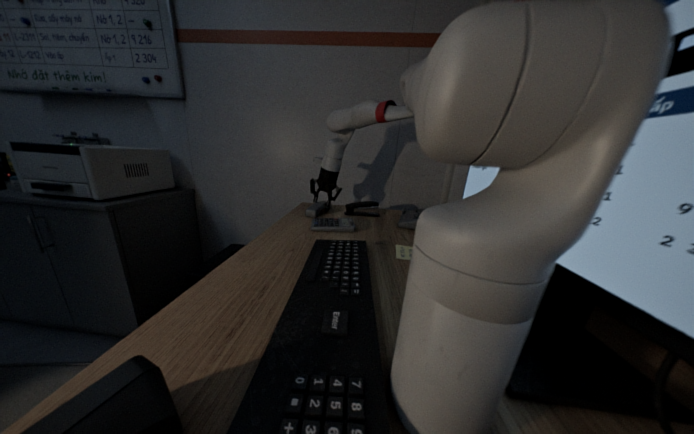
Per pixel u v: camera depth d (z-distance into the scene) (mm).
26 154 814
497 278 126
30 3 1029
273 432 173
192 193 1231
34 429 132
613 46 90
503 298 129
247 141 1126
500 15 101
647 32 88
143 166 998
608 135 100
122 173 912
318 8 930
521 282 125
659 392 189
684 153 169
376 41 941
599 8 94
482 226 130
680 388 243
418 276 165
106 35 1034
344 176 1125
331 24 942
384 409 188
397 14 907
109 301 956
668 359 188
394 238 641
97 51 1060
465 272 133
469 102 107
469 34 103
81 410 141
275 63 1008
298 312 305
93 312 987
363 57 964
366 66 973
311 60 989
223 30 991
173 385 214
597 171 104
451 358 150
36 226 879
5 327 1078
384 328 302
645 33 88
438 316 151
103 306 969
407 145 1050
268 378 214
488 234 125
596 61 92
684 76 173
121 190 914
